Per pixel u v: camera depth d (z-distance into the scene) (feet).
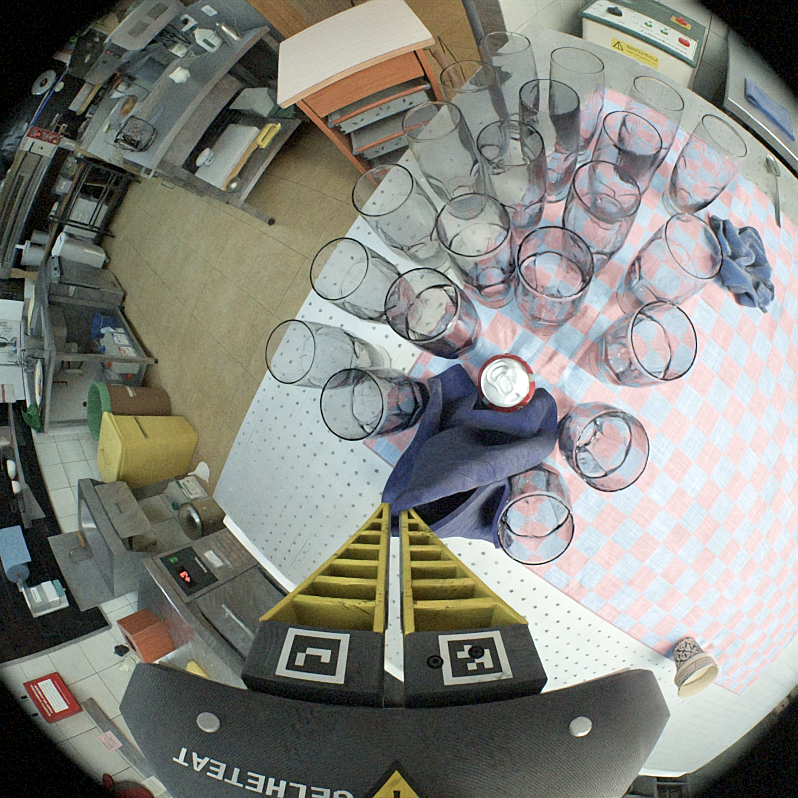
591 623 1.349
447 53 4.279
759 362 1.043
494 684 0.212
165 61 3.331
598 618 1.338
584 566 1.375
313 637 0.261
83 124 4.976
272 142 4.341
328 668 0.228
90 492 3.443
